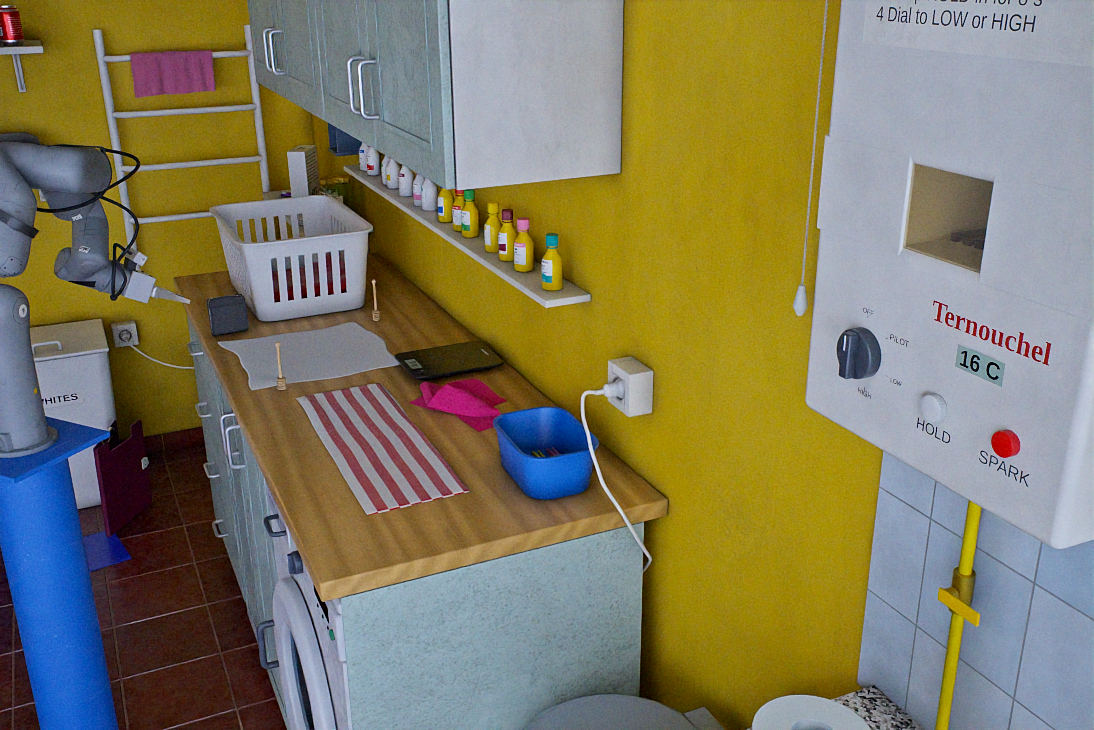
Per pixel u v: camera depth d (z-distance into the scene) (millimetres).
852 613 1455
